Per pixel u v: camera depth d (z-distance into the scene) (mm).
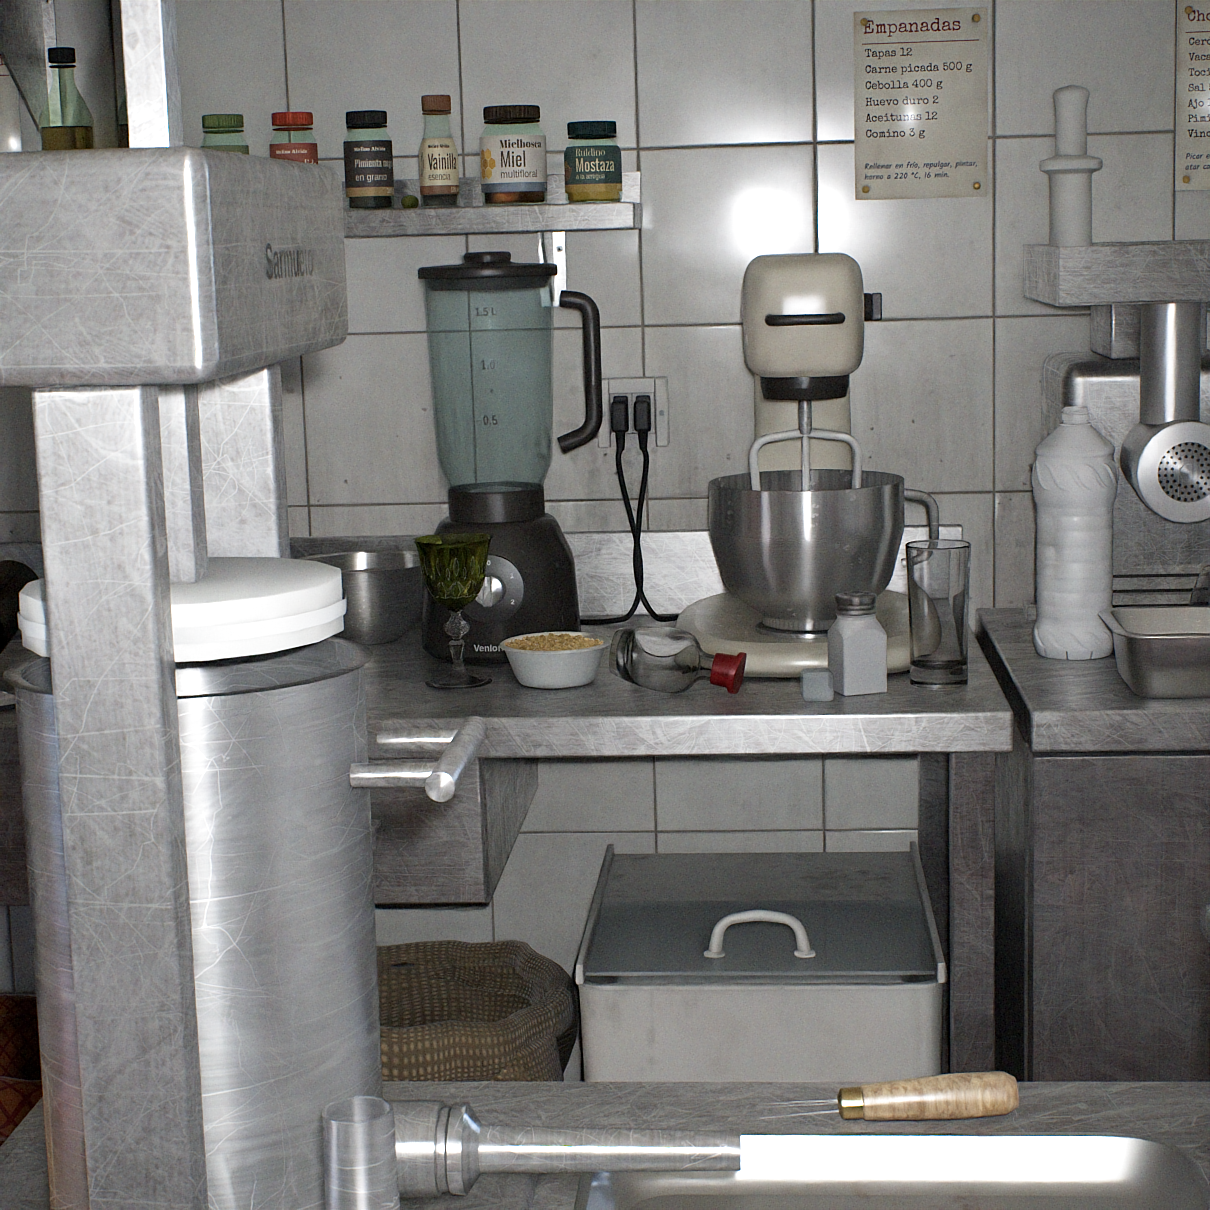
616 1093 1171
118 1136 819
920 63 2514
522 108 2472
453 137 2577
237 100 2589
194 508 886
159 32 851
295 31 2571
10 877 2180
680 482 2624
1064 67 2513
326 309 944
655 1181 1047
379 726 2104
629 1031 2189
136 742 793
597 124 2470
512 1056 2312
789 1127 1120
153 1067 813
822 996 2167
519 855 2716
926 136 2527
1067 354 2447
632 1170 919
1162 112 2514
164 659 795
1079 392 2319
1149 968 2087
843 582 2214
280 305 856
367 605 2440
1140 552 2341
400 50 2565
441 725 2099
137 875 802
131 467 777
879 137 2531
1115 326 2324
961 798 2099
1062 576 2273
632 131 2561
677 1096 1165
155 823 798
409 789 2135
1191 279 2181
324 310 940
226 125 2507
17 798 2166
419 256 2603
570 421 2622
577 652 2191
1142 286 2185
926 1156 1042
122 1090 816
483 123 2572
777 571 2212
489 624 2325
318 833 870
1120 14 2499
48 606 788
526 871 2718
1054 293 2225
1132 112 2516
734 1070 2189
